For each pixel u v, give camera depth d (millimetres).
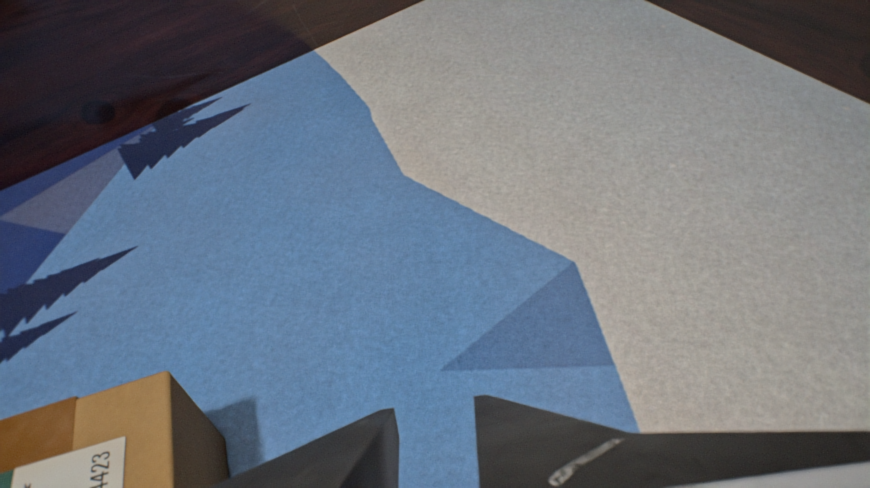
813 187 506
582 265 482
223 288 510
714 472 54
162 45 633
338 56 716
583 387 417
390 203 551
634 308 452
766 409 393
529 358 436
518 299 469
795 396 396
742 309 441
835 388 396
